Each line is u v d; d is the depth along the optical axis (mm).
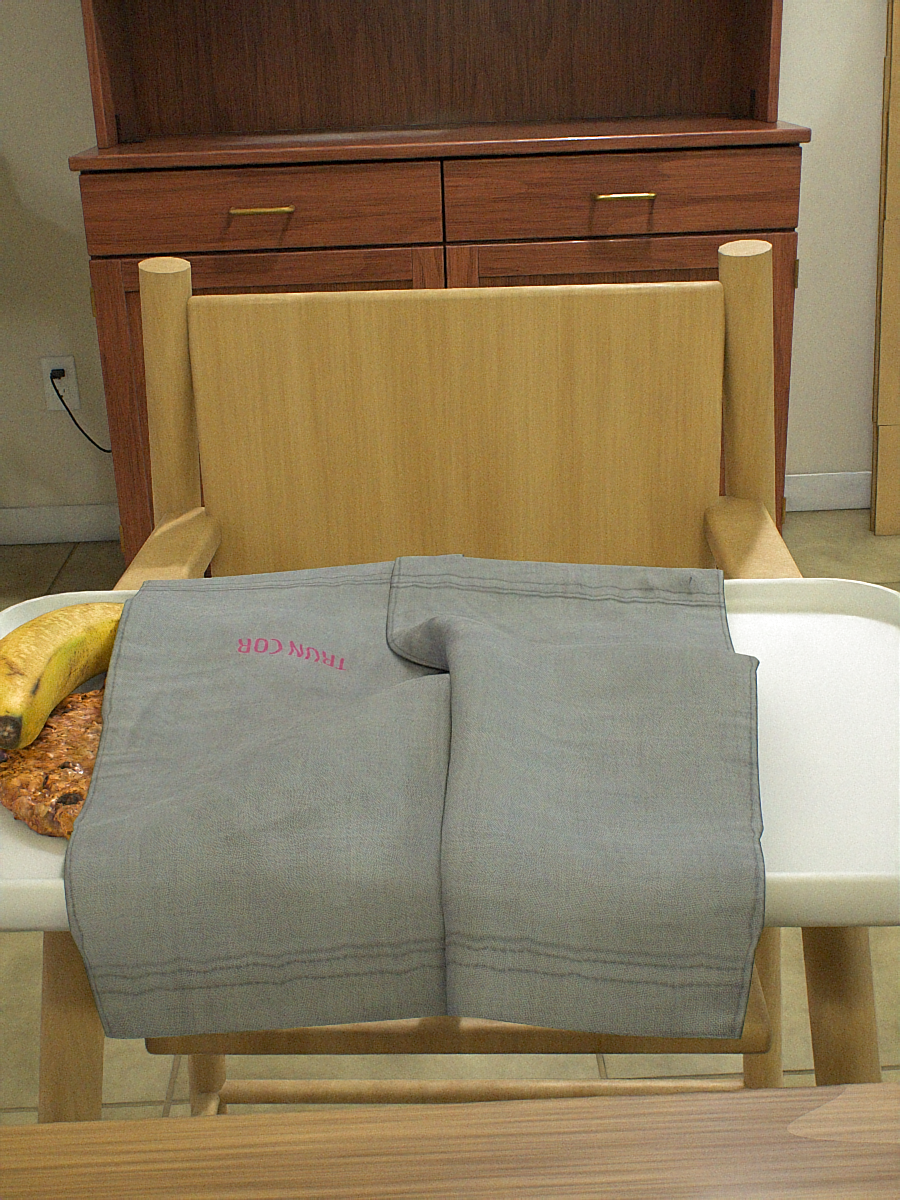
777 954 1139
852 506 3204
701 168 2475
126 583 835
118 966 495
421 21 2801
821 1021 704
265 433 922
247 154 2437
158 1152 391
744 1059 1208
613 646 613
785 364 2603
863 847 532
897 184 2871
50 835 558
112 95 2628
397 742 547
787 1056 1547
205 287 2524
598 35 2819
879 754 597
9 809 576
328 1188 377
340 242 2503
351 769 533
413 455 923
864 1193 369
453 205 2485
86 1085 727
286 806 516
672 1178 376
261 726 599
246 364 906
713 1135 390
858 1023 698
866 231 2997
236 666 663
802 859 526
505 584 747
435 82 2842
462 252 2515
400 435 919
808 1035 1577
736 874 490
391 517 939
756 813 537
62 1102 724
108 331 2547
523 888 485
